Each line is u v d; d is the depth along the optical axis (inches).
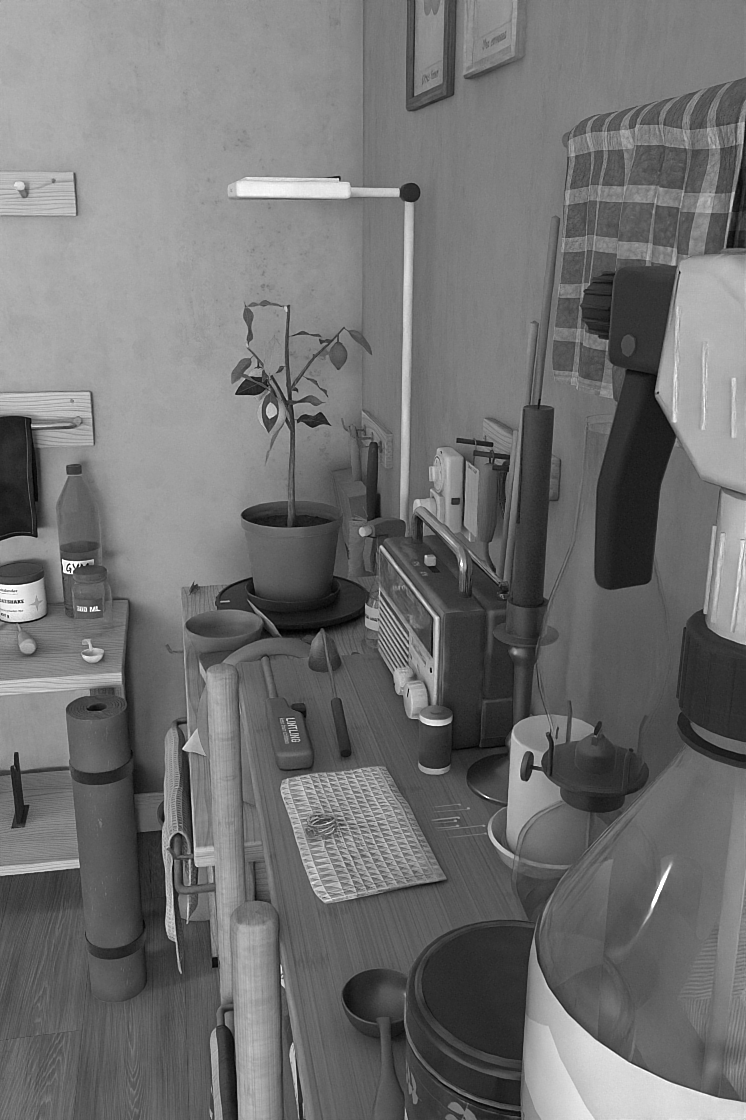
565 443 46.20
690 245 28.14
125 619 90.93
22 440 86.45
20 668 80.87
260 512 73.93
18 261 86.08
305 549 69.18
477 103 56.27
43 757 99.71
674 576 36.66
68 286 87.39
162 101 84.50
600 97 40.68
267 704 35.79
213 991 82.21
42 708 98.20
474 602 33.04
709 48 32.53
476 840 29.15
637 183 30.81
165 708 100.56
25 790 95.56
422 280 70.33
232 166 86.98
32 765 99.75
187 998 81.45
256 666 40.33
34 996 81.53
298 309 91.53
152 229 87.29
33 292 87.02
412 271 67.84
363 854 28.27
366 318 90.77
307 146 87.62
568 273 37.07
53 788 95.94
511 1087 14.03
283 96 86.09
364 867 27.71
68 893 93.95
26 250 85.94
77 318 88.29
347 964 24.27
